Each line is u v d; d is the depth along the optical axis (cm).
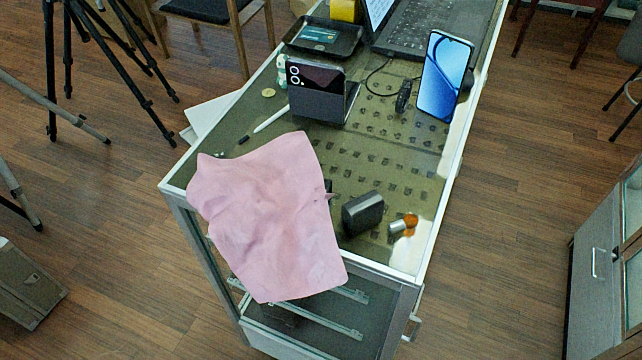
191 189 64.7
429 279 154.4
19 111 221.1
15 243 168.9
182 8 219.4
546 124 204.9
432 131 75.1
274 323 115.6
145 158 197.1
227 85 230.7
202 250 84.3
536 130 202.4
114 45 258.9
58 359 139.5
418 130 75.3
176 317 147.6
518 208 173.6
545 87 222.8
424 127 75.8
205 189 62.0
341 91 68.7
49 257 164.4
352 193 66.6
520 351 137.4
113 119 215.2
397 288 59.6
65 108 221.7
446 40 65.2
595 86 222.3
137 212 177.2
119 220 174.8
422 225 62.4
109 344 142.2
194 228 78.8
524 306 147.0
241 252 58.8
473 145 197.1
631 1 253.9
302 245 58.6
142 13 253.4
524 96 218.6
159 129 194.7
